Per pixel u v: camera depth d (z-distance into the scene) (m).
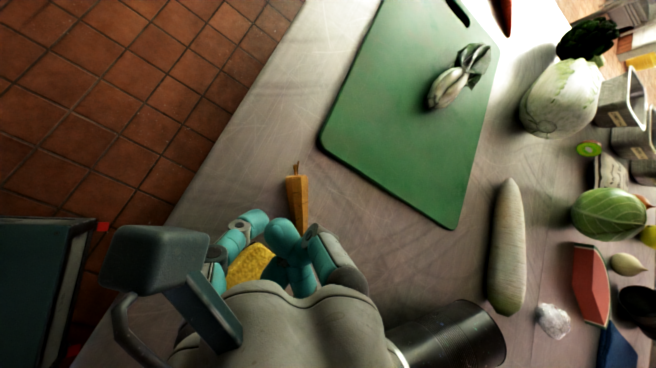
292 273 0.211
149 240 0.075
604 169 0.848
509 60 0.706
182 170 1.116
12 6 0.924
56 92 0.953
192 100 1.159
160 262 0.075
